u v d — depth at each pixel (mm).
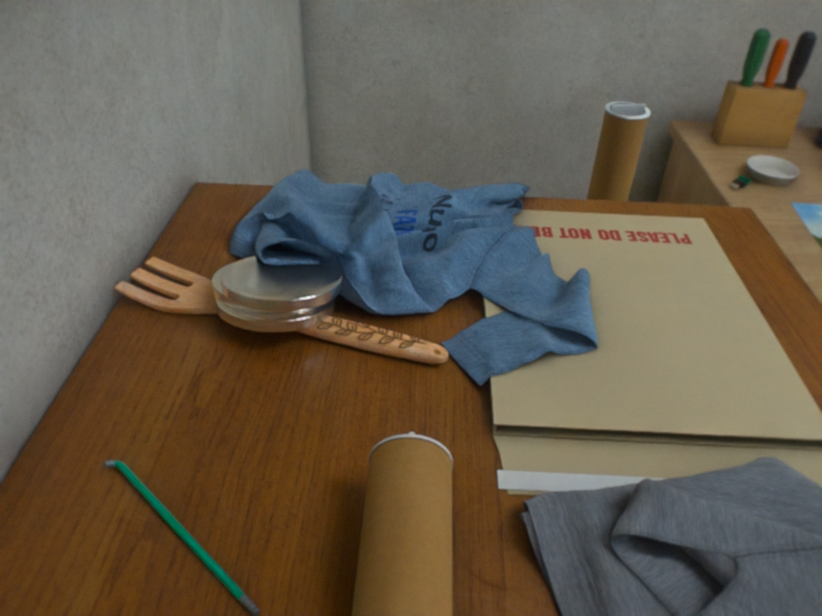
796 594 353
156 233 670
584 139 1467
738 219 732
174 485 432
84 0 508
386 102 1435
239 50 923
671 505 387
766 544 380
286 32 1209
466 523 415
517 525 415
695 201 1286
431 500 369
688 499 391
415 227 662
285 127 1242
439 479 385
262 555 394
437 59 1374
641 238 674
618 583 371
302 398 497
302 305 518
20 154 438
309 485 435
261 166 1078
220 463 447
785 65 1348
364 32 1347
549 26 1324
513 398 487
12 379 442
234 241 647
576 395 492
